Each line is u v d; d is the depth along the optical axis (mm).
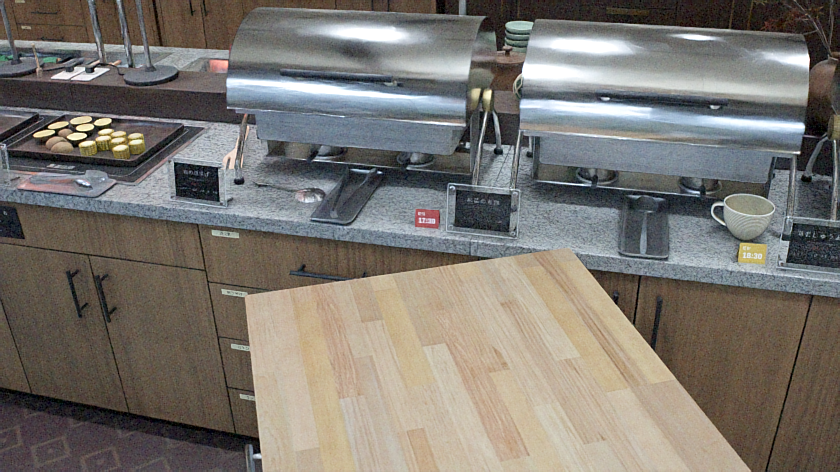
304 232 1934
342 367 1308
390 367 1306
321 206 1973
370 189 2060
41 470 2375
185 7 4919
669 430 1163
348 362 1319
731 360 1809
